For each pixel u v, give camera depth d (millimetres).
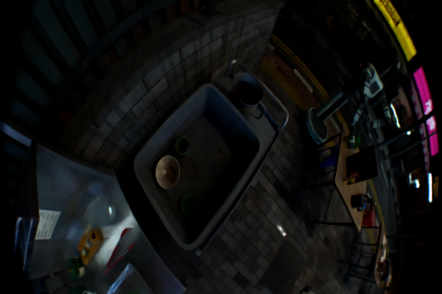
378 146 1013
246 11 606
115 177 445
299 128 1739
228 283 1053
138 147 634
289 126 1717
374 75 488
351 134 785
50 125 152
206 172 539
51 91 131
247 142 539
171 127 475
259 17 789
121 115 416
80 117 280
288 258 1182
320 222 1222
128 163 617
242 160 573
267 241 1234
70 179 224
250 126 486
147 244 394
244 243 1207
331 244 1249
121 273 310
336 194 1502
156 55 393
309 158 1612
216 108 578
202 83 829
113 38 266
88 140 290
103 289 262
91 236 327
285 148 1599
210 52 675
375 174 447
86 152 312
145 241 396
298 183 1479
